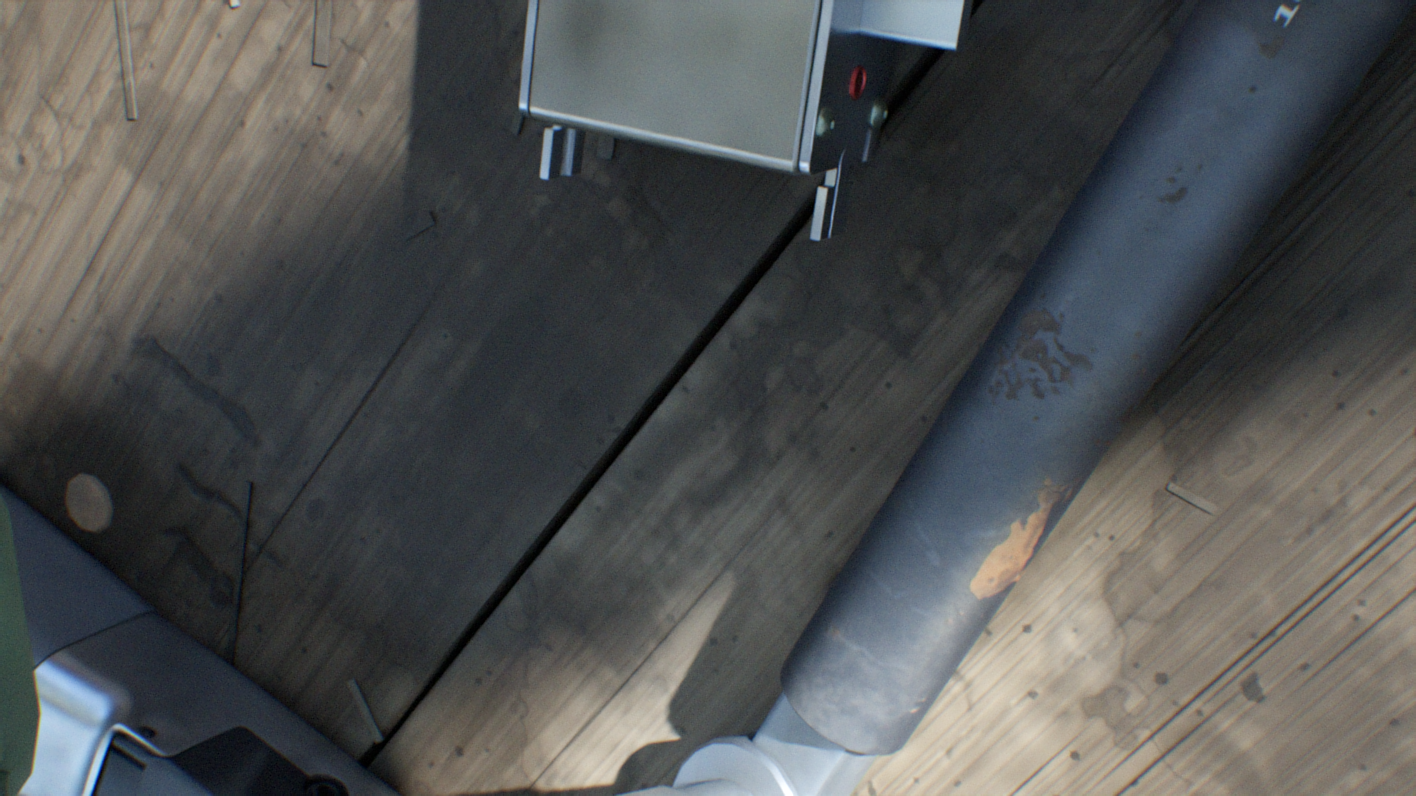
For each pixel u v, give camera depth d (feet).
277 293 1.106
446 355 1.057
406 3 1.014
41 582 1.160
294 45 1.057
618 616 1.040
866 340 0.928
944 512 0.842
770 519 0.979
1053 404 0.804
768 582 0.988
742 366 0.965
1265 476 0.848
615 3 0.844
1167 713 0.898
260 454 1.142
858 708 0.891
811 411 0.952
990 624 0.932
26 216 1.191
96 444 1.209
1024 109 0.862
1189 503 0.868
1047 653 0.921
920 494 0.852
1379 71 0.785
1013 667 0.931
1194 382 0.854
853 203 0.914
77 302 1.187
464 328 1.046
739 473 0.981
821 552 0.969
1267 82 0.728
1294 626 0.858
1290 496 0.845
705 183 0.952
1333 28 0.715
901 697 0.887
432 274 1.048
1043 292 0.801
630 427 1.016
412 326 1.063
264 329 1.117
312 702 1.171
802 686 0.907
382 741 1.167
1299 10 0.715
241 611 1.182
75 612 1.149
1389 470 0.822
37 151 1.173
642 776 1.059
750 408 0.969
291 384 1.117
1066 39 0.845
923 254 0.903
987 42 0.863
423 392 1.071
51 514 1.245
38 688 1.101
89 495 1.219
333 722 1.166
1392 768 0.852
